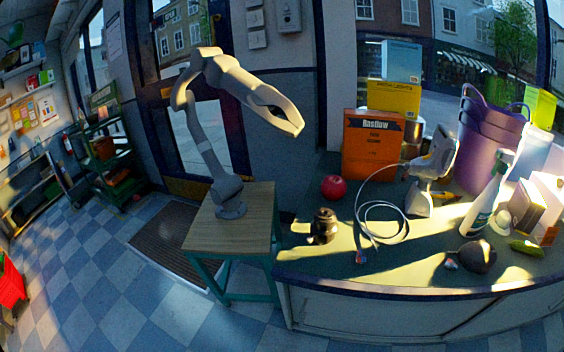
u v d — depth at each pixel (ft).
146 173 5.654
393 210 1.739
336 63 2.264
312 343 2.140
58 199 5.789
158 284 3.000
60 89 5.333
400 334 1.720
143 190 5.705
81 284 2.523
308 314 1.923
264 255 1.839
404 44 1.764
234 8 2.341
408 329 1.583
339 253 1.412
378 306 1.404
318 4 2.237
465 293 0.838
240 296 2.522
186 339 2.133
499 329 1.057
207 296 2.891
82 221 4.491
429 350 1.566
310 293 1.577
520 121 0.943
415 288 1.020
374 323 1.650
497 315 0.914
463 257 1.048
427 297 0.957
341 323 1.853
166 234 4.200
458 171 1.886
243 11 2.343
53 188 5.456
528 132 1.302
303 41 2.398
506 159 0.837
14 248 2.402
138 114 4.338
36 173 4.705
